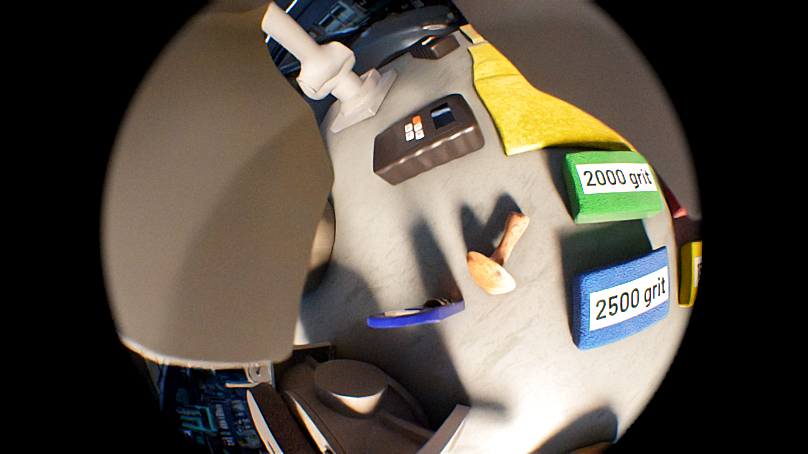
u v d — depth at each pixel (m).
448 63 0.216
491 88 0.149
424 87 0.228
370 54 0.994
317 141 0.051
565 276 0.085
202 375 1.022
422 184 0.176
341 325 0.189
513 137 0.124
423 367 0.122
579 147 0.090
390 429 0.075
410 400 0.111
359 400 0.084
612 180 0.058
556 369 0.066
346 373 0.113
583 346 0.051
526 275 0.102
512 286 0.088
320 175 0.052
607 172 0.061
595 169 0.067
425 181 0.175
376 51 0.968
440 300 0.107
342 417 0.075
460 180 0.152
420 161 0.160
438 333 0.126
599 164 0.065
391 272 0.168
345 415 0.078
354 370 0.121
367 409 0.084
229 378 1.563
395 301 0.157
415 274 0.153
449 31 0.755
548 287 0.090
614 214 0.058
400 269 0.164
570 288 0.080
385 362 0.143
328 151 0.357
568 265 0.085
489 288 0.097
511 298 0.103
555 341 0.075
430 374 0.117
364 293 0.181
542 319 0.086
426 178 0.175
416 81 0.248
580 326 0.058
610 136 0.065
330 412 0.076
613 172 0.057
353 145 0.291
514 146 0.123
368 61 1.057
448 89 0.195
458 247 0.137
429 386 0.113
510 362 0.088
